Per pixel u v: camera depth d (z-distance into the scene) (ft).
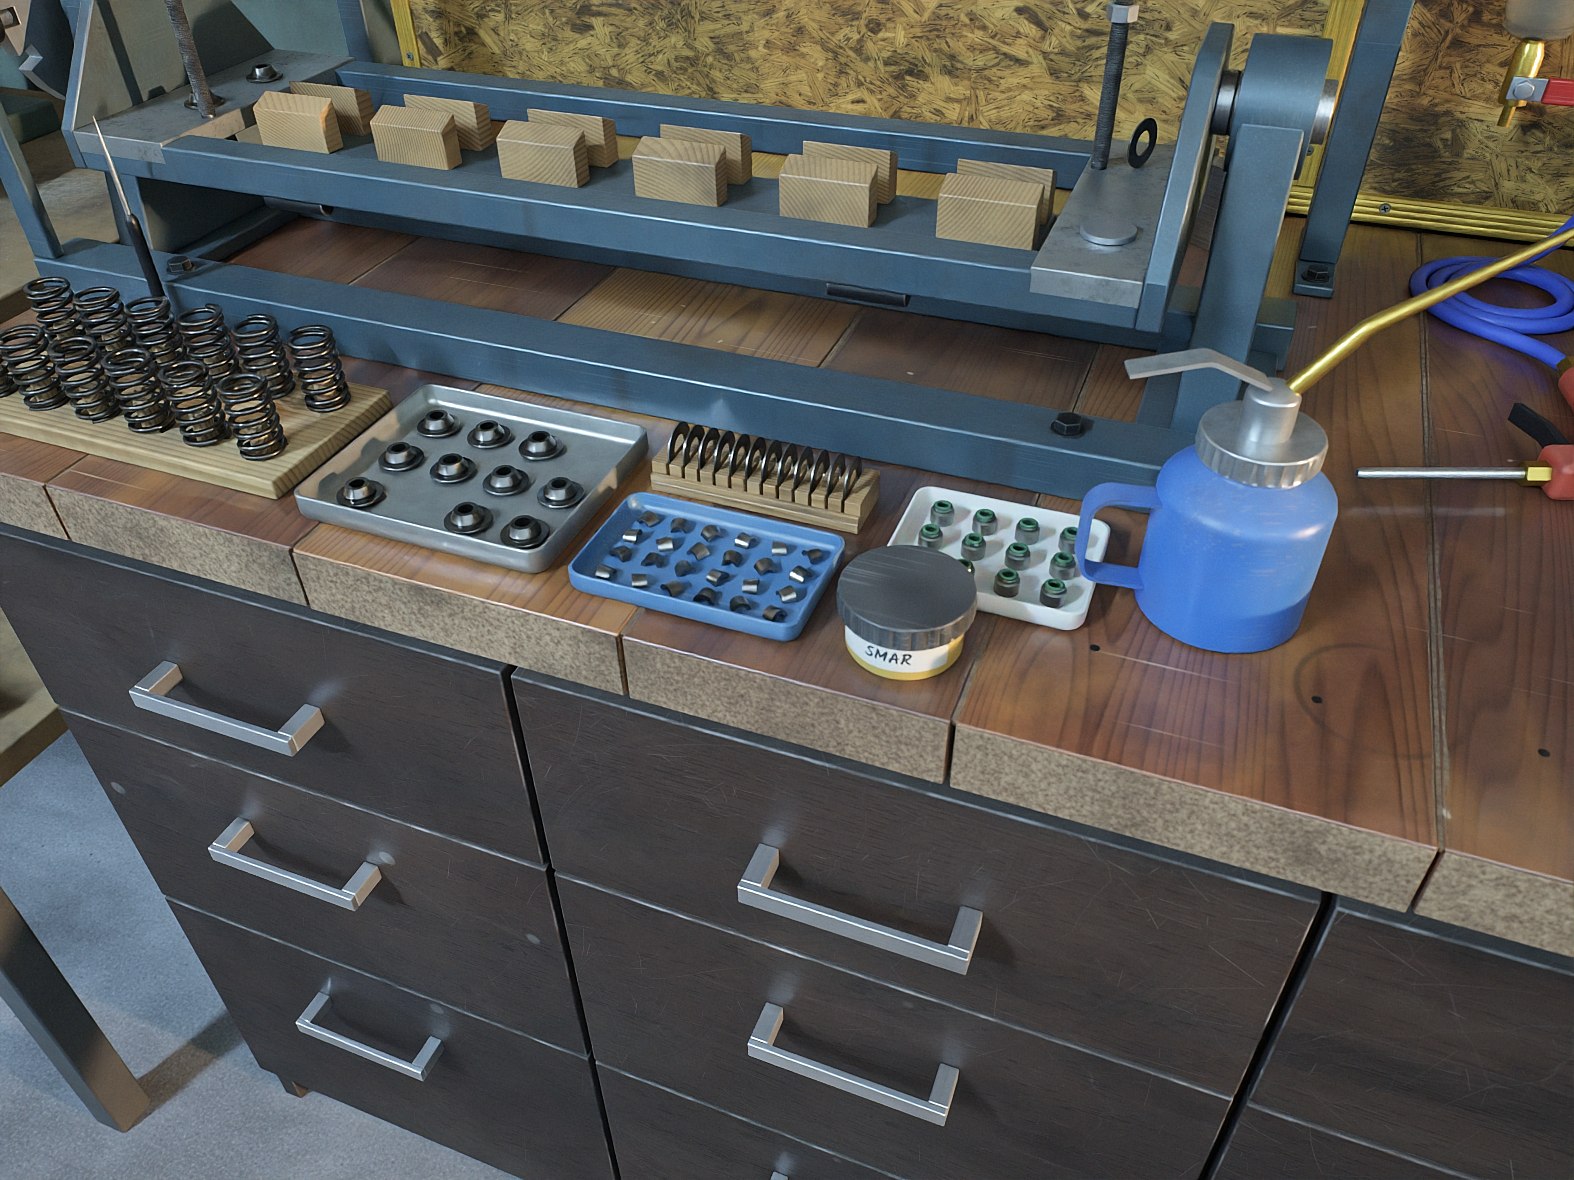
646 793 2.237
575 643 1.871
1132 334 2.475
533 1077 3.232
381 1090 3.737
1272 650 1.770
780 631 1.783
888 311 2.650
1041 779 1.665
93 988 4.646
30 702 3.624
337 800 2.713
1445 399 2.315
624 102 2.598
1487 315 2.516
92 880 5.047
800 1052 2.606
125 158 2.485
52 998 3.756
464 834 2.583
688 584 1.901
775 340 2.554
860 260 1.999
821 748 1.800
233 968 3.581
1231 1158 2.238
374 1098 3.805
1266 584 1.675
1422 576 1.898
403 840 2.702
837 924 2.075
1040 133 3.135
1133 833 1.661
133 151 2.465
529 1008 2.983
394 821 2.666
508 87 2.690
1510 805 1.536
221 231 2.968
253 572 2.091
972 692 1.714
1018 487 2.101
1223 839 1.605
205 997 4.606
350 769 2.598
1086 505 1.751
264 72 2.728
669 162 2.279
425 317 2.450
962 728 1.664
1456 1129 1.951
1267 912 1.814
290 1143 4.157
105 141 2.477
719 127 2.548
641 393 2.291
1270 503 1.632
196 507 2.110
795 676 1.748
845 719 1.742
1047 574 1.903
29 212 2.641
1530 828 1.507
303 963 3.355
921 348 2.515
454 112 2.537
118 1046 4.454
